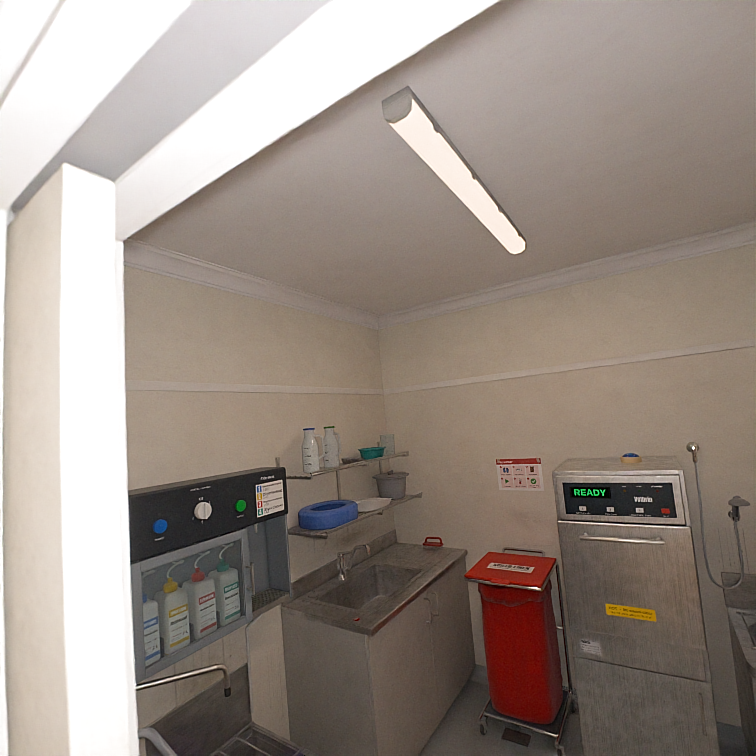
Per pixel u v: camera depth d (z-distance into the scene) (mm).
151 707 1583
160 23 200
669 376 2266
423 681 2205
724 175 1567
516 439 2722
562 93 1093
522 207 1711
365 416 3073
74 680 253
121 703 273
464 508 2903
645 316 2341
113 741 266
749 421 2064
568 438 2545
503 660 2251
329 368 2793
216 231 1692
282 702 2107
